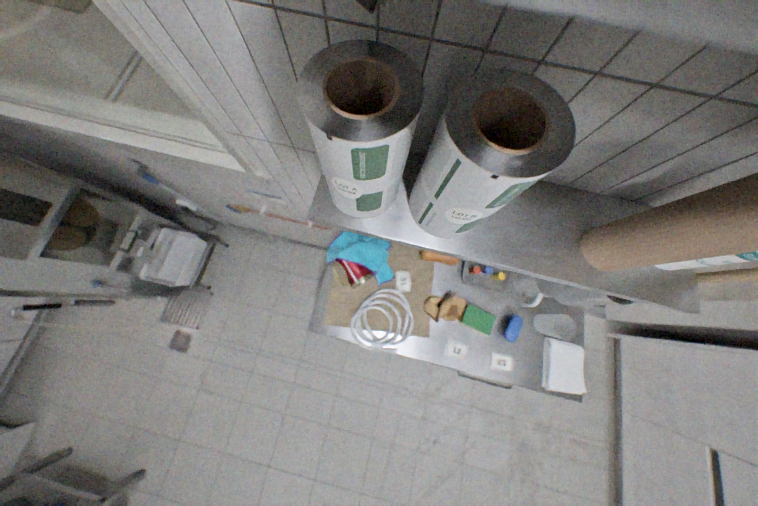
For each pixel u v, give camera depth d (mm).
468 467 1362
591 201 430
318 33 288
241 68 365
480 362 703
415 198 371
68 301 1546
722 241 252
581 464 1376
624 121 299
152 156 797
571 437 1409
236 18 295
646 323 1399
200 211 1466
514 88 237
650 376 1274
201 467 1338
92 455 1342
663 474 1134
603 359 1520
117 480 1316
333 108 227
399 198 424
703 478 1012
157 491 1307
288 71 349
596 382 1485
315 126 223
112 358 1468
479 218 316
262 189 840
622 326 1573
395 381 1465
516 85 239
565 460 1379
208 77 399
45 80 1980
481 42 255
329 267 765
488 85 238
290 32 295
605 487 1350
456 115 229
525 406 1445
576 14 85
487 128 286
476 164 216
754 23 77
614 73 253
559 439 1405
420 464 1361
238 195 973
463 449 1383
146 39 349
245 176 728
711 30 81
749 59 217
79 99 752
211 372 1459
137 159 860
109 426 1379
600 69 253
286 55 326
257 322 1536
